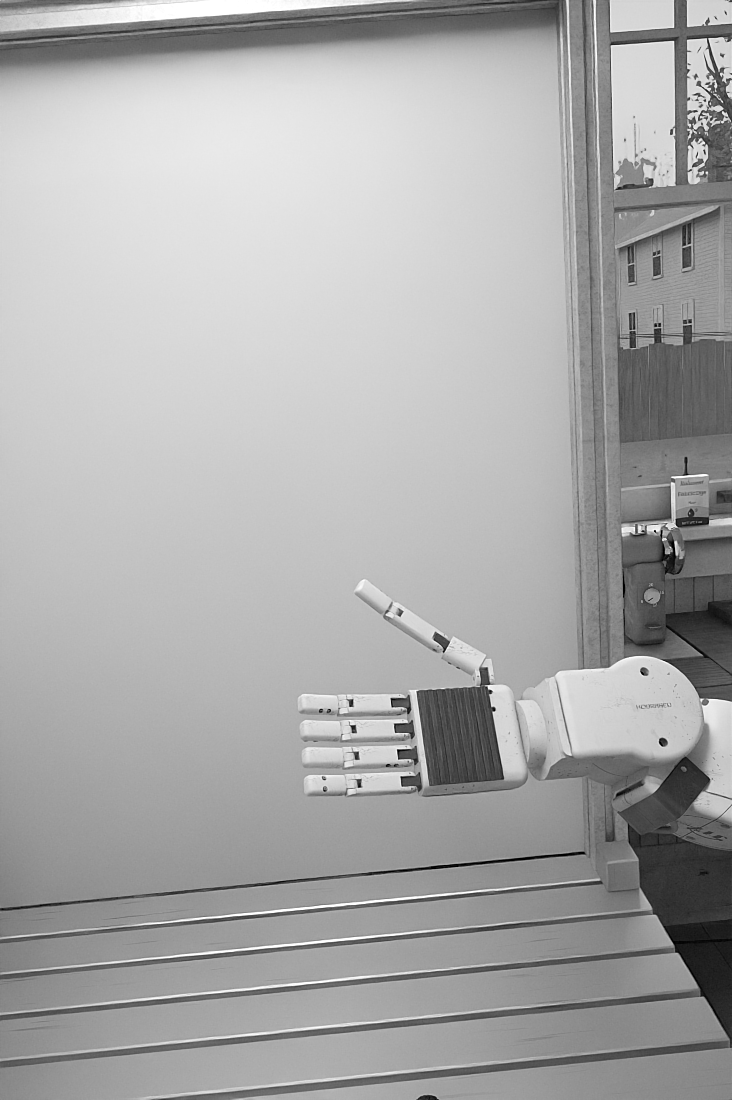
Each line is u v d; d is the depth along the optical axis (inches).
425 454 35.73
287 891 38.60
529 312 34.74
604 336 33.50
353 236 33.89
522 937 34.30
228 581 36.48
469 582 36.91
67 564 36.06
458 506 36.22
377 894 37.84
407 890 37.94
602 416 34.38
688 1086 26.87
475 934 34.70
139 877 39.07
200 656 37.09
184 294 34.08
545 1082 27.46
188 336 34.40
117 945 35.88
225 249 33.80
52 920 37.93
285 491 35.81
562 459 36.00
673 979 31.38
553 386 35.37
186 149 33.01
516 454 35.88
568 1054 28.48
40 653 36.79
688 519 69.14
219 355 34.60
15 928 37.59
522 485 36.15
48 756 37.73
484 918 35.64
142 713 37.51
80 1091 28.63
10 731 37.43
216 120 32.85
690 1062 27.75
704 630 65.82
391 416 35.36
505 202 33.86
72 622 36.57
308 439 35.41
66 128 32.70
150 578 36.32
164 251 33.72
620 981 31.50
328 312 34.43
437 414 35.42
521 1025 29.85
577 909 35.71
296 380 34.92
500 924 35.24
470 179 33.64
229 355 34.61
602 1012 30.12
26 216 33.27
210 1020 31.29
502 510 36.33
